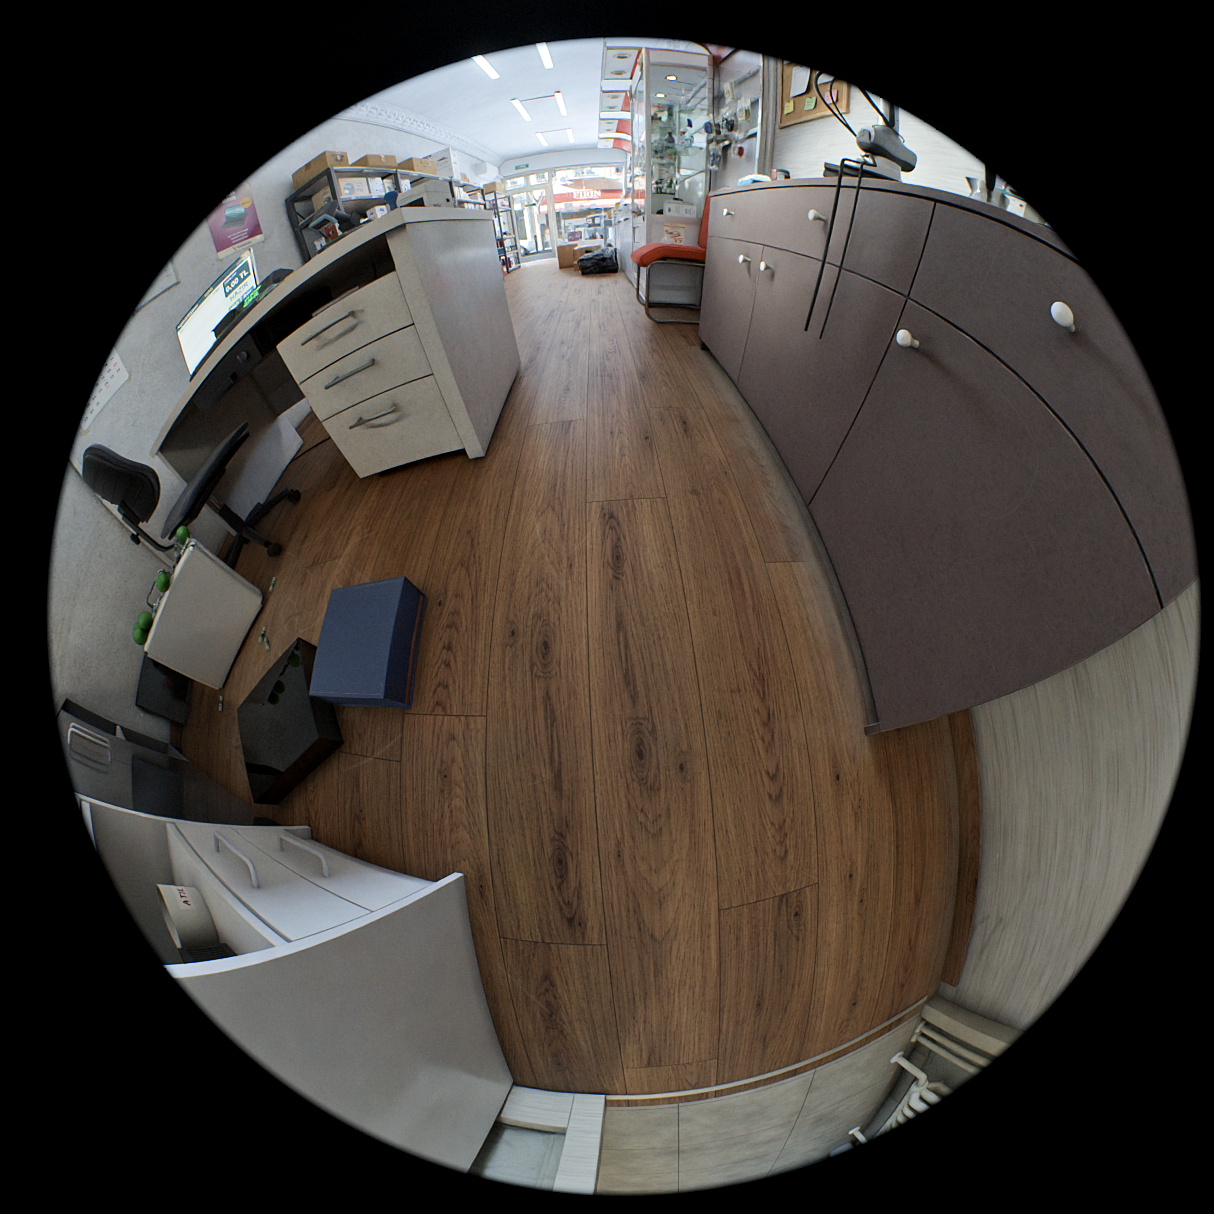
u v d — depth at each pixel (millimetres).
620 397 964
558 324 1425
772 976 312
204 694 517
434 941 268
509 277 3103
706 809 473
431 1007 175
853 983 262
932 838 386
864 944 309
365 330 400
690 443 843
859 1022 189
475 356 681
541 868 432
